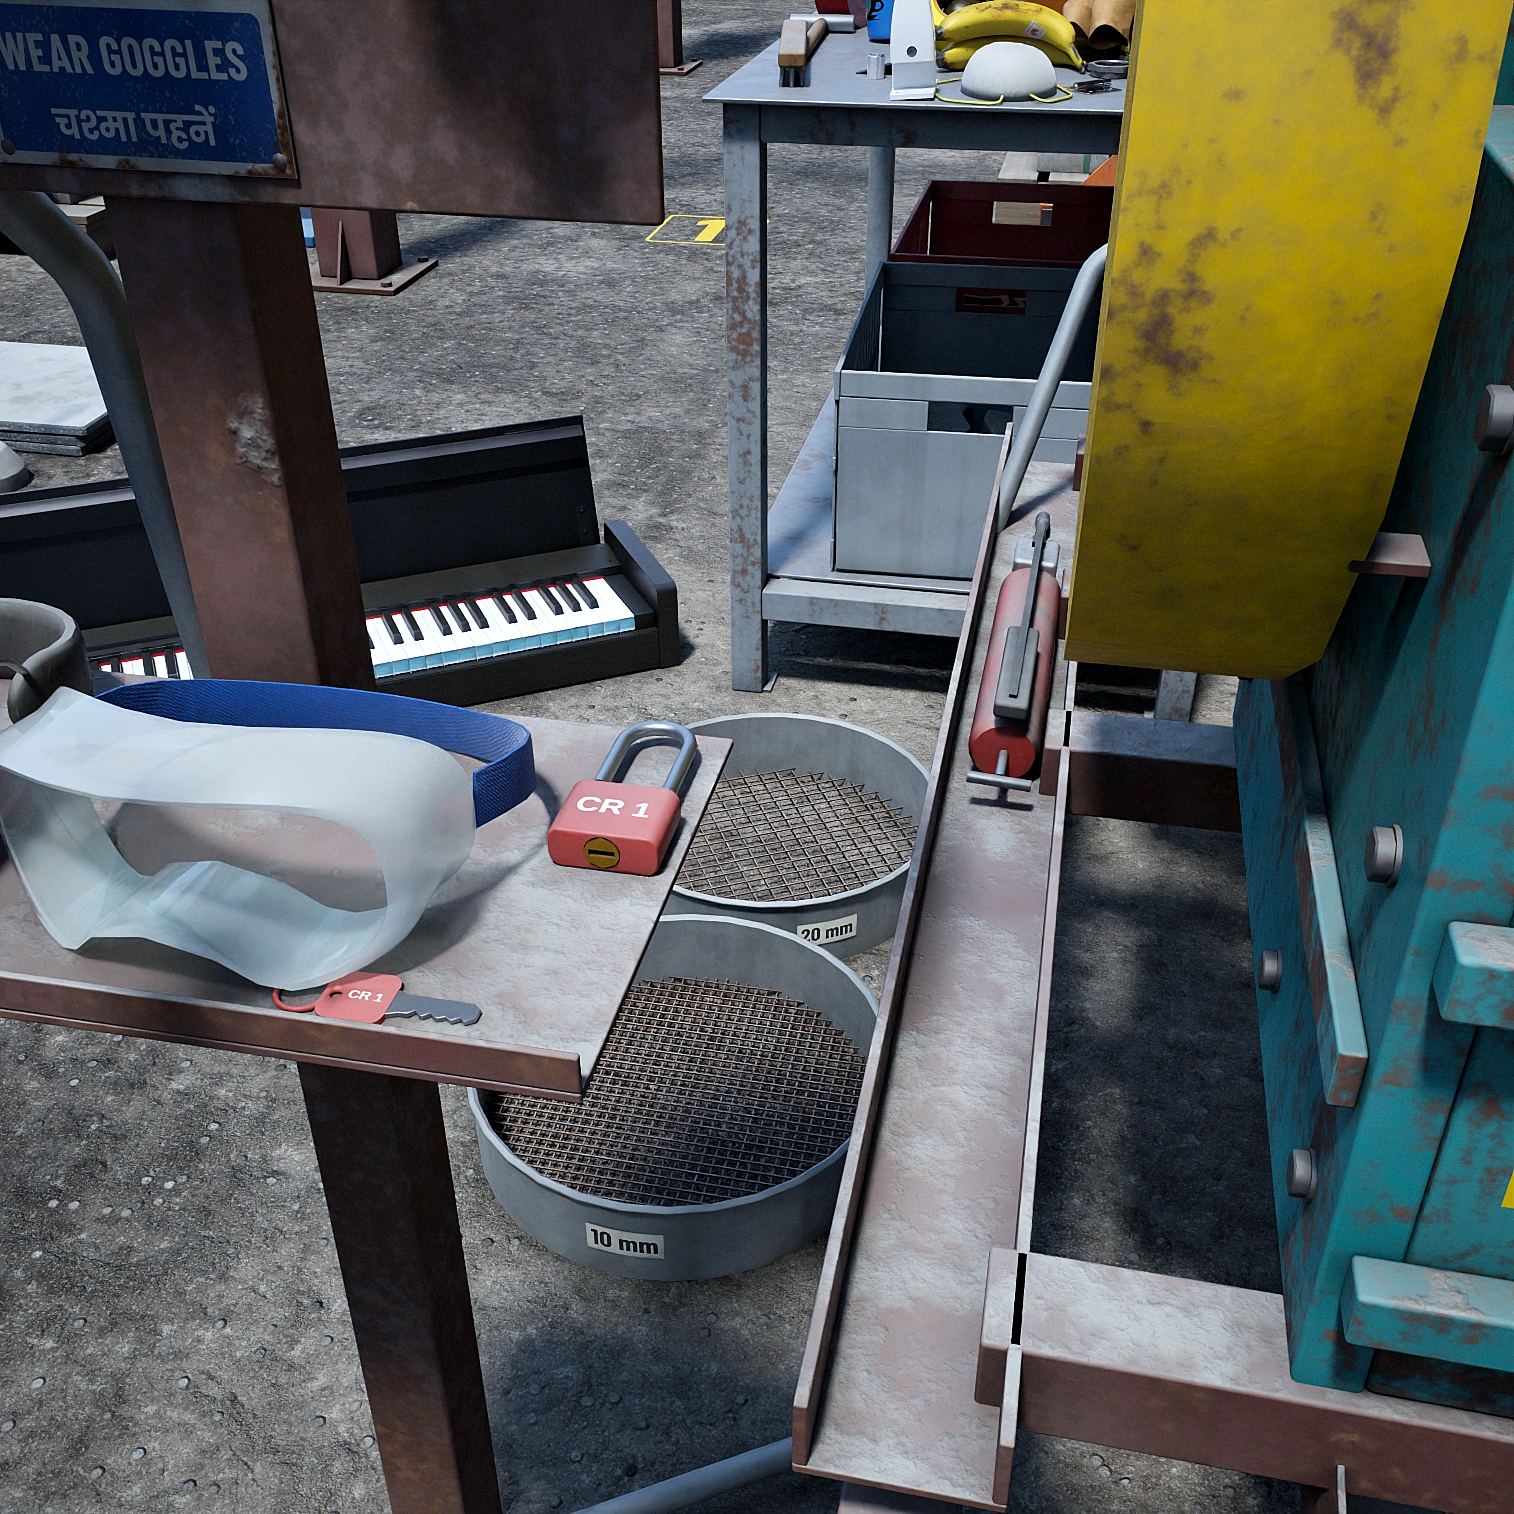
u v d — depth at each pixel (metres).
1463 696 0.546
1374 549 0.625
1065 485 1.722
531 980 0.493
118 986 0.492
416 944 0.508
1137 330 0.558
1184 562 0.640
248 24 0.501
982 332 2.515
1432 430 0.640
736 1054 1.599
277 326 0.581
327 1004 0.481
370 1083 0.767
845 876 1.876
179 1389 1.291
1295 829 0.789
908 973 1.027
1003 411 2.423
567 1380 1.294
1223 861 1.899
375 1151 0.793
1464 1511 0.725
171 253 0.557
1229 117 0.513
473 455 2.359
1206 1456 0.744
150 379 0.585
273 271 0.574
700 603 2.492
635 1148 1.509
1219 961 1.741
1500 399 0.516
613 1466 1.229
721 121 5.832
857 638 2.389
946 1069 0.952
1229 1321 0.746
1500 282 0.561
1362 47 0.499
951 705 1.234
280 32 0.502
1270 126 0.512
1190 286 0.543
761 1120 1.539
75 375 3.246
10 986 0.477
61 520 2.178
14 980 0.475
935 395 2.033
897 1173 0.882
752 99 1.805
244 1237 1.422
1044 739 1.195
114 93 0.522
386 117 0.509
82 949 0.507
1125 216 0.531
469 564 2.408
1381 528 0.720
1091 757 1.178
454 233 4.461
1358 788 0.706
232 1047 0.470
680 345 3.600
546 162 0.506
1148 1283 0.765
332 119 0.513
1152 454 0.590
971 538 2.130
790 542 2.281
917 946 1.051
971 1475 0.728
